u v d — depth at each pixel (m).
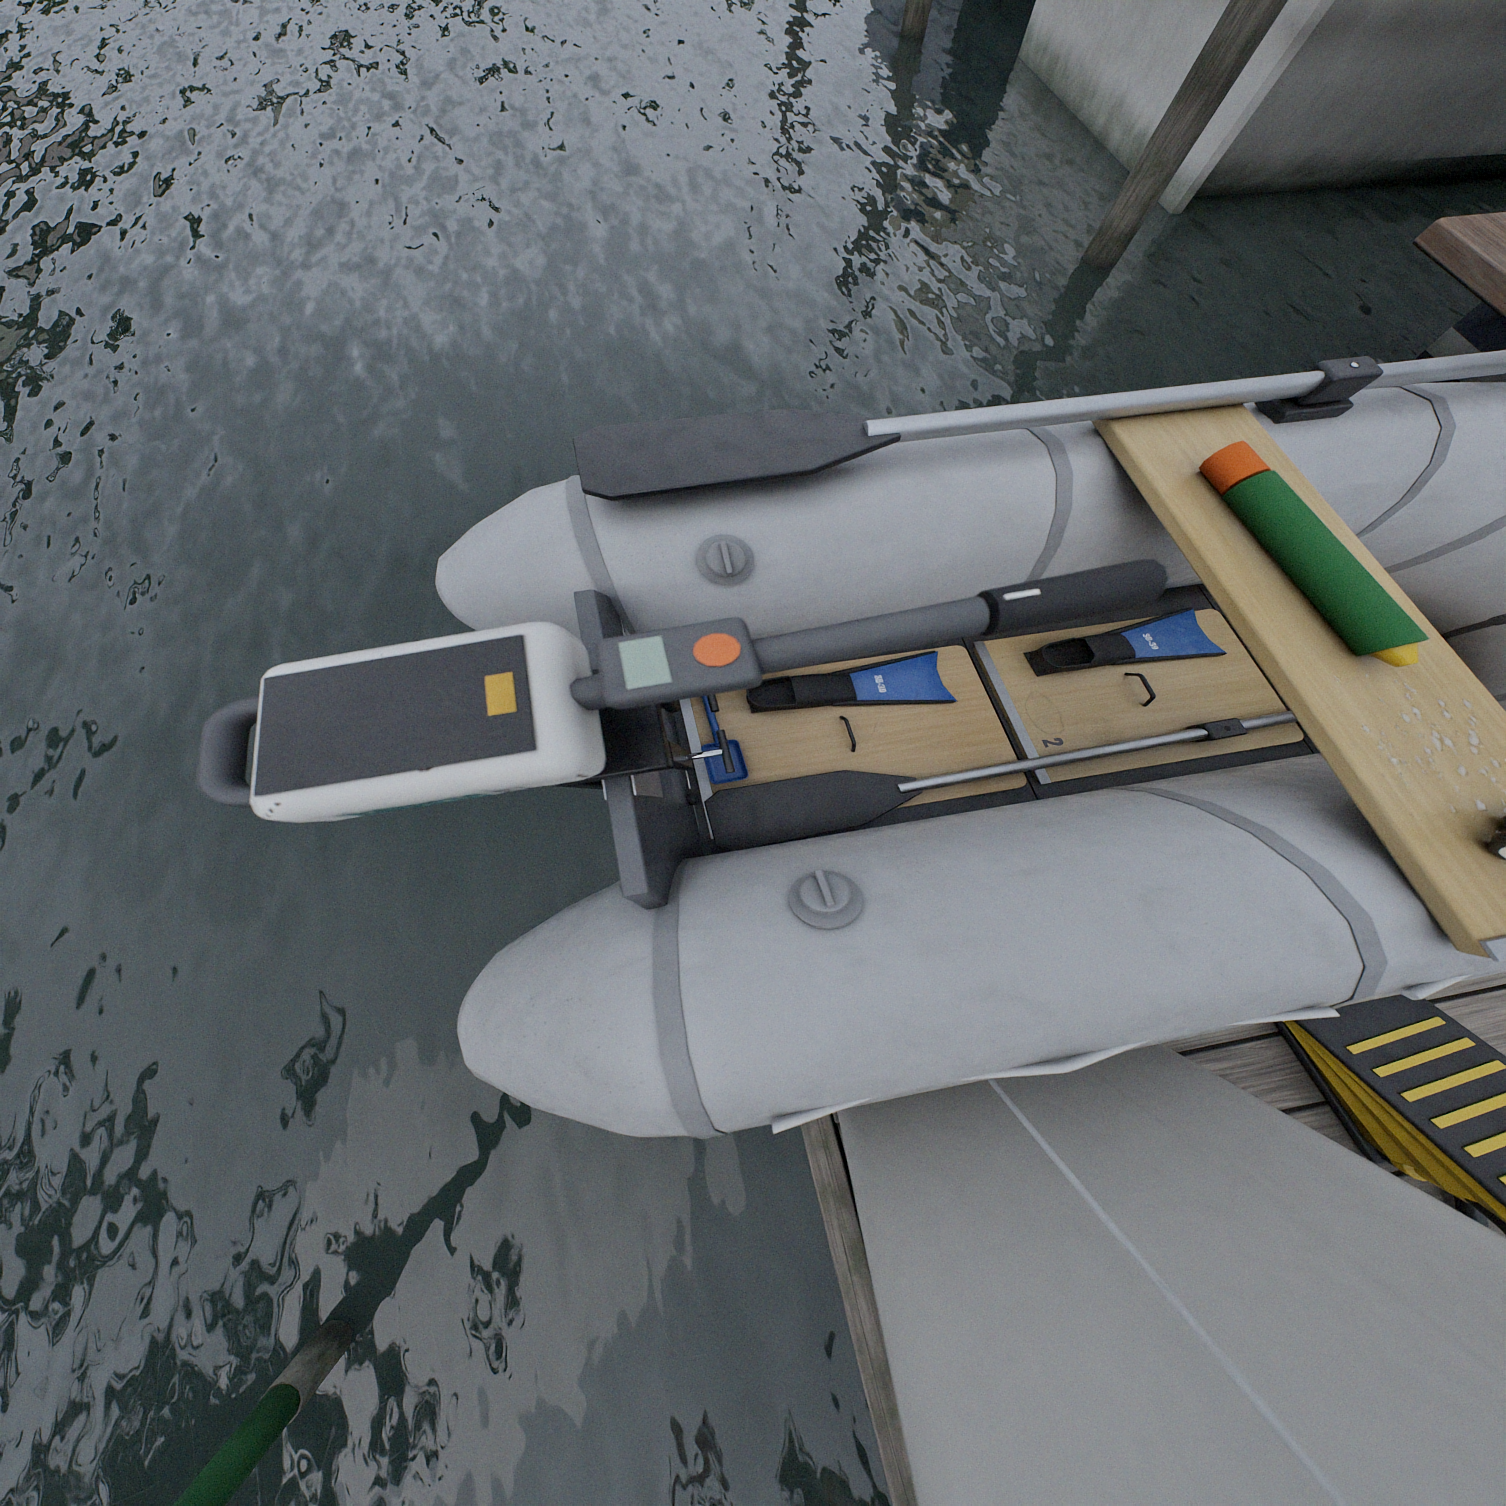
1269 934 0.337
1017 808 0.505
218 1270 0.847
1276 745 0.731
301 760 0.265
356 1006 0.987
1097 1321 0.274
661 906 0.393
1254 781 0.474
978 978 0.327
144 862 1.078
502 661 0.277
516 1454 0.775
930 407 1.598
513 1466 0.770
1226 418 0.485
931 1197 0.375
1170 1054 0.503
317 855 1.088
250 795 0.285
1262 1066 0.594
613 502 0.464
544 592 0.495
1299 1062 0.596
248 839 1.098
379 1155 0.904
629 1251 0.861
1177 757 0.710
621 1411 0.793
